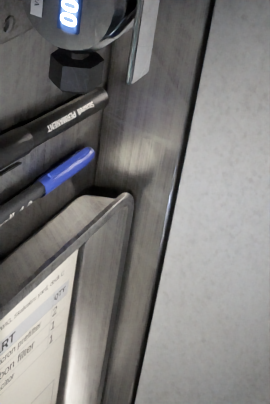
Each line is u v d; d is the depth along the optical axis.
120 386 0.629
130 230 0.555
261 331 0.528
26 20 0.400
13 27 0.389
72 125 0.468
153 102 0.501
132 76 0.350
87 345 0.613
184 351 0.575
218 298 0.537
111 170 0.543
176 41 0.474
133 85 0.504
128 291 0.581
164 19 0.472
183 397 0.595
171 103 0.494
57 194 0.515
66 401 0.654
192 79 0.479
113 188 0.548
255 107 0.462
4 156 0.408
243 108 0.467
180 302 0.557
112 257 0.562
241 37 0.449
